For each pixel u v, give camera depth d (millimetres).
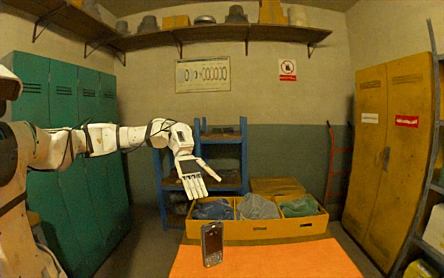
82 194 1192
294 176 2389
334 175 2359
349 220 1622
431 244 606
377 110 1244
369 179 1366
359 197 1497
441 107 675
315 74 2140
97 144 616
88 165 1294
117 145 650
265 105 2251
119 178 1760
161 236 1889
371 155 1351
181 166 652
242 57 2160
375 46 1514
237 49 2145
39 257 249
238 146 2357
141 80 2268
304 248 635
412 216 815
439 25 630
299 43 2081
